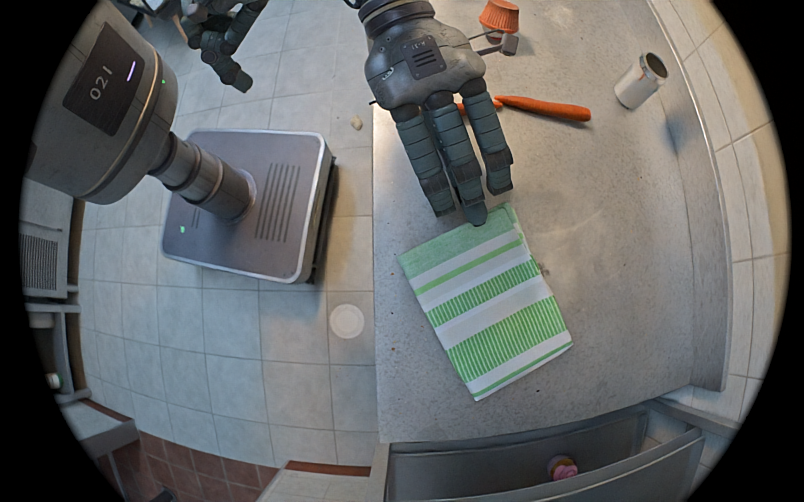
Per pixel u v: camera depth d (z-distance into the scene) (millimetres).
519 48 545
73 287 1306
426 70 302
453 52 305
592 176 507
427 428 450
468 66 304
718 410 354
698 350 438
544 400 455
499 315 466
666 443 376
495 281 472
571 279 483
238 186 1035
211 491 1201
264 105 1502
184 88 1535
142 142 468
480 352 455
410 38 298
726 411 331
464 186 376
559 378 460
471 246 478
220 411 1282
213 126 1490
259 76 1530
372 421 1287
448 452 570
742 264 359
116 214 1427
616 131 521
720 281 400
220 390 1299
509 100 511
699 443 359
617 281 481
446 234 474
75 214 1431
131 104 404
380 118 521
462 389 460
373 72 347
